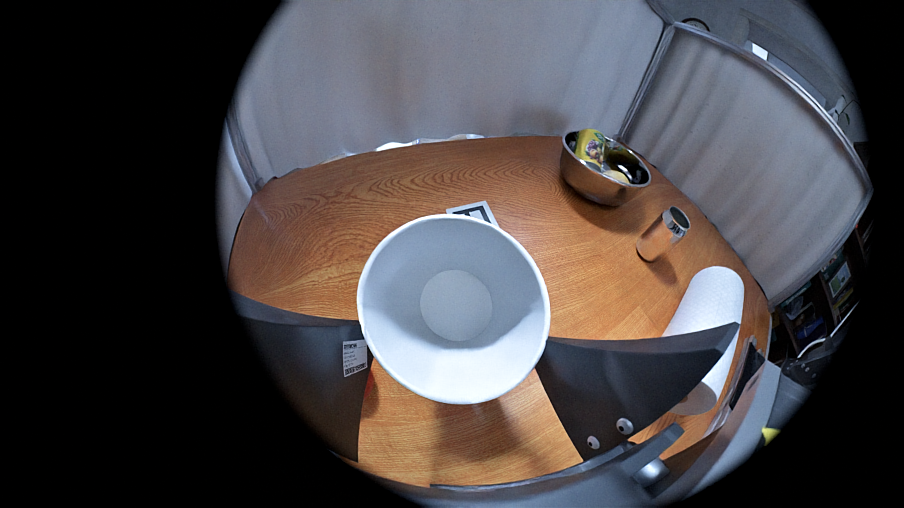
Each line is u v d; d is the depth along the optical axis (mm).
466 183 378
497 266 117
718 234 535
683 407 101
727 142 480
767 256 369
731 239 516
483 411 122
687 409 96
